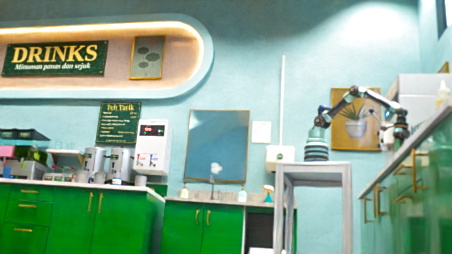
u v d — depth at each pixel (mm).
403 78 2784
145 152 4277
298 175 2683
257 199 4091
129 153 4322
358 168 3958
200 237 3669
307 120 4197
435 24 3695
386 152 3047
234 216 3645
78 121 4839
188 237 3694
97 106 4831
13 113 5091
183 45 4764
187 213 3753
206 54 4601
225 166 4253
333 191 3958
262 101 4364
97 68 4934
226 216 3662
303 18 4500
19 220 3947
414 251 1782
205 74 4546
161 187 4362
